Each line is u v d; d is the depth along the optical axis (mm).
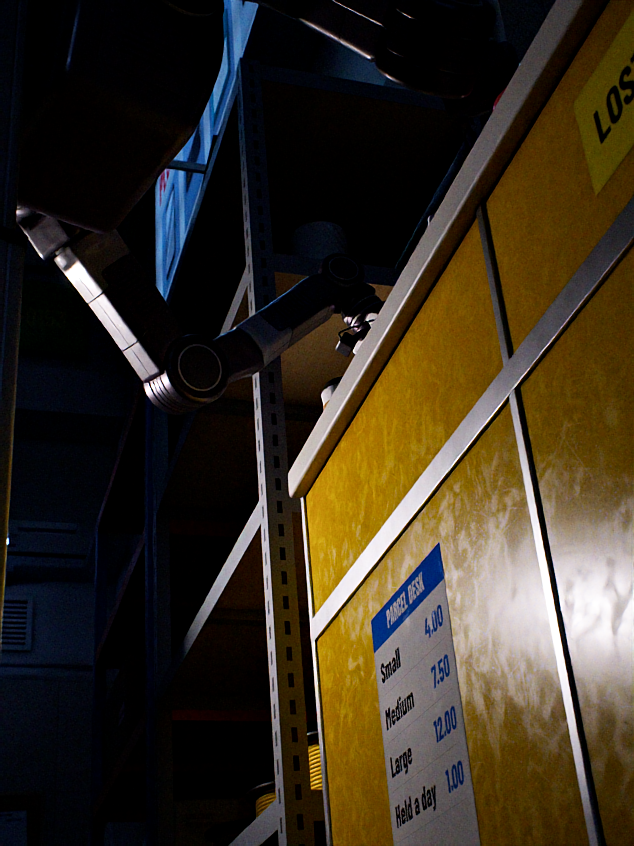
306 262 2059
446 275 1233
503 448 1071
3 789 6251
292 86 2319
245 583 2104
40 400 7064
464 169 1158
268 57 3675
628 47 918
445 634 1158
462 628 1123
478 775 1064
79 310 7801
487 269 1127
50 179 1370
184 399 1630
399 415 1330
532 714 978
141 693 3144
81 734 6510
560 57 1006
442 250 1216
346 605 1451
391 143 2475
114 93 1281
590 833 871
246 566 2042
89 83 1266
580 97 986
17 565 6673
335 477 1534
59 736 6470
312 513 1619
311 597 1582
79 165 1355
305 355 2314
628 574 858
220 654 2401
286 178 2541
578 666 914
